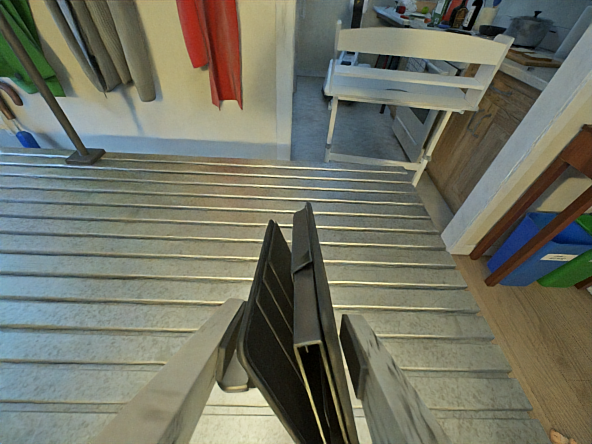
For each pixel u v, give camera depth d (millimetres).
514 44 1624
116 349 313
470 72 1576
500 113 1328
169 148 1045
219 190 545
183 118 953
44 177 552
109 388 284
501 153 1166
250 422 269
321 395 94
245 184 564
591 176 920
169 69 834
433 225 502
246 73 841
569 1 1565
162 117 951
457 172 1652
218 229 464
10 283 367
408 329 350
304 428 93
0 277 373
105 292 365
